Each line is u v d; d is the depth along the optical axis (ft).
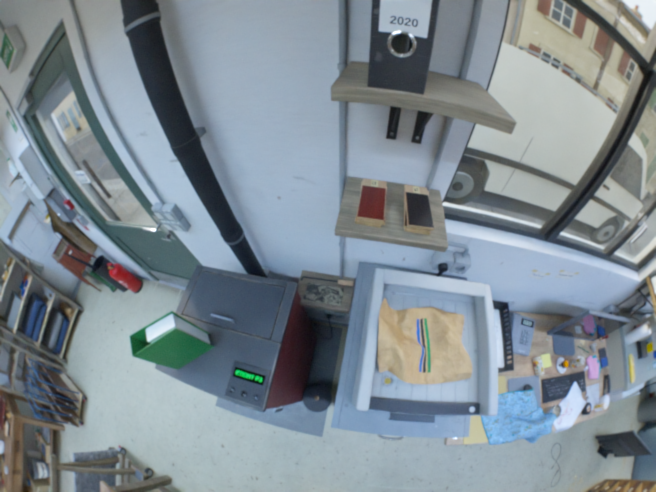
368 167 1.876
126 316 5.865
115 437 3.680
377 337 1.796
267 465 4.044
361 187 1.822
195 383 2.268
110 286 6.233
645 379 1.654
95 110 1.354
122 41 0.789
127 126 1.631
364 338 1.983
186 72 1.226
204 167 1.777
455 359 1.766
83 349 5.000
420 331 1.981
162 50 0.867
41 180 2.120
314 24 0.959
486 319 1.846
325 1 0.818
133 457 3.497
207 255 3.927
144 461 3.530
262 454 4.186
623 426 2.717
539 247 2.265
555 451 3.449
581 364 2.576
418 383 1.723
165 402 4.620
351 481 3.883
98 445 3.287
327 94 1.382
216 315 2.633
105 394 4.362
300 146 1.800
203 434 4.306
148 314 5.959
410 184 1.939
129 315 5.893
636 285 2.034
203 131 1.690
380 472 3.984
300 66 1.219
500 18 0.641
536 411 2.487
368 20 0.903
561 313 3.460
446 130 1.382
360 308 2.709
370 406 1.634
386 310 2.008
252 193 2.378
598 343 2.957
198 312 2.756
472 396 1.652
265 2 0.817
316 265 3.491
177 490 3.275
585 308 3.113
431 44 0.594
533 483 3.068
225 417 4.607
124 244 4.689
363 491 3.733
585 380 2.585
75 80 0.935
